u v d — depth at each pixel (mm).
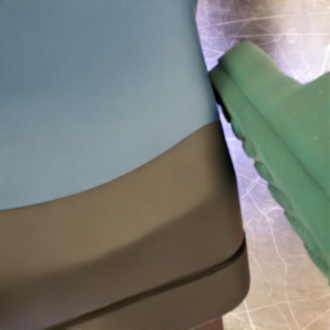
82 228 88
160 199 89
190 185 89
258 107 79
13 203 88
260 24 224
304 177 61
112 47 88
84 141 90
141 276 91
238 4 221
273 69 89
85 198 89
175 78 90
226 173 90
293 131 68
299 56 228
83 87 89
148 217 89
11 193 88
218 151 90
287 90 77
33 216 88
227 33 229
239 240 96
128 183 90
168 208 89
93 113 90
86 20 85
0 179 88
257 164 83
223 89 94
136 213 89
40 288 87
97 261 88
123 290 91
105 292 91
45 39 85
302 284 306
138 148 91
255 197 277
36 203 88
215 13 225
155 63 90
